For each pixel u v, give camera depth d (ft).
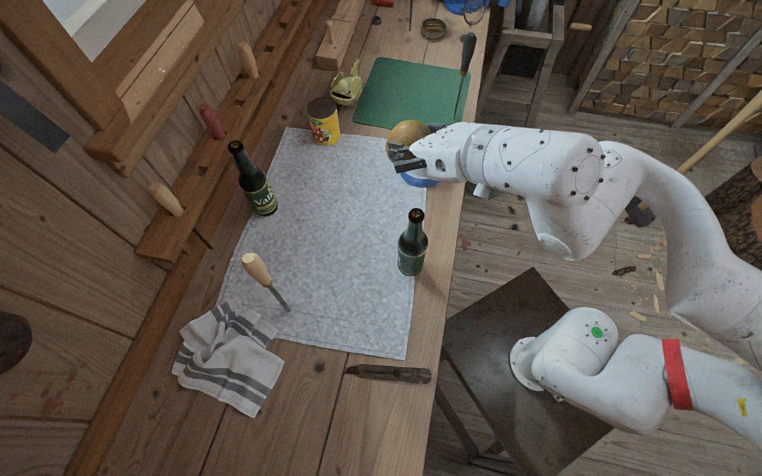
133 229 2.269
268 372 2.520
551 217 1.306
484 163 1.415
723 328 1.232
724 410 1.639
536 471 2.726
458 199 3.180
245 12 3.001
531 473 2.721
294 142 3.449
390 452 2.311
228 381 2.462
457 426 4.554
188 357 2.527
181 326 2.673
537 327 3.217
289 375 2.520
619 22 5.931
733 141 7.265
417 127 1.938
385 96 3.736
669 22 5.790
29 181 1.645
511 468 3.020
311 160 3.352
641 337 2.004
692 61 6.225
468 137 1.505
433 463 4.764
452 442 4.873
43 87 1.622
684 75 6.445
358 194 3.182
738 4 5.447
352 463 2.283
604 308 5.711
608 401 1.842
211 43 2.581
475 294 5.812
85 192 1.911
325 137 3.331
